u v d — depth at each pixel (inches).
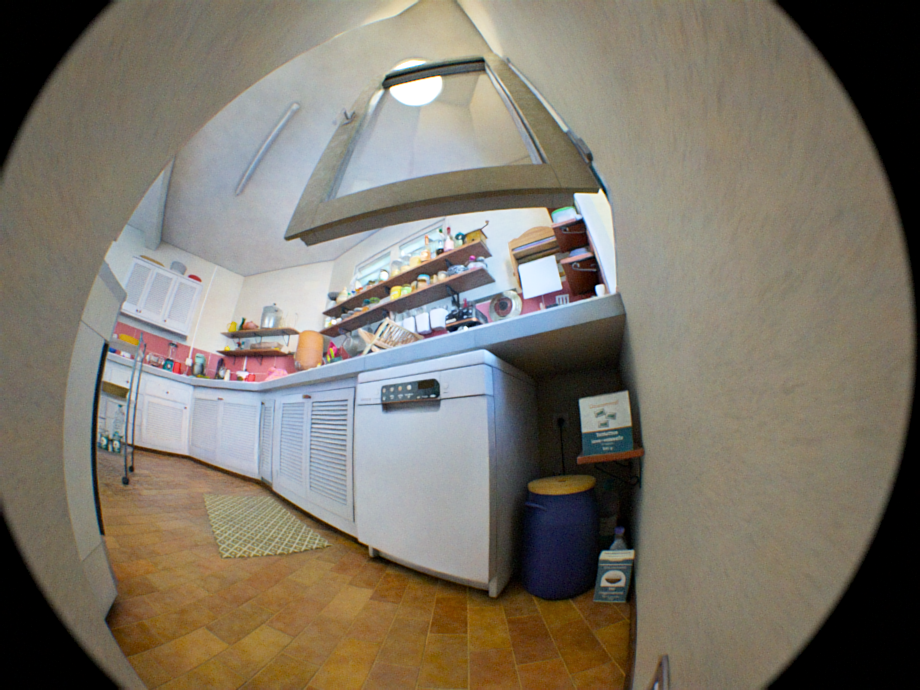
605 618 14.04
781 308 2.09
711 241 4.39
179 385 78.52
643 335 17.44
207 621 8.31
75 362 6.26
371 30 32.98
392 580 28.17
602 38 3.57
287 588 20.67
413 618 19.34
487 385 30.88
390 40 36.60
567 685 6.58
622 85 4.78
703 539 4.78
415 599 23.50
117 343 32.01
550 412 51.65
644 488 20.46
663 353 12.22
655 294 11.71
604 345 34.87
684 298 7.56
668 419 12.10
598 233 38.30
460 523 26.91
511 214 71.26
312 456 54.07
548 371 49.73
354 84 47.93
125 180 2.51
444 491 29.40
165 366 76.95
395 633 16.22
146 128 2.10
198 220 81.85
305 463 54.30
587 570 21.34
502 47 23.61
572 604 18.60
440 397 33.61
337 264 124.13
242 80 5.70
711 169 3.07
